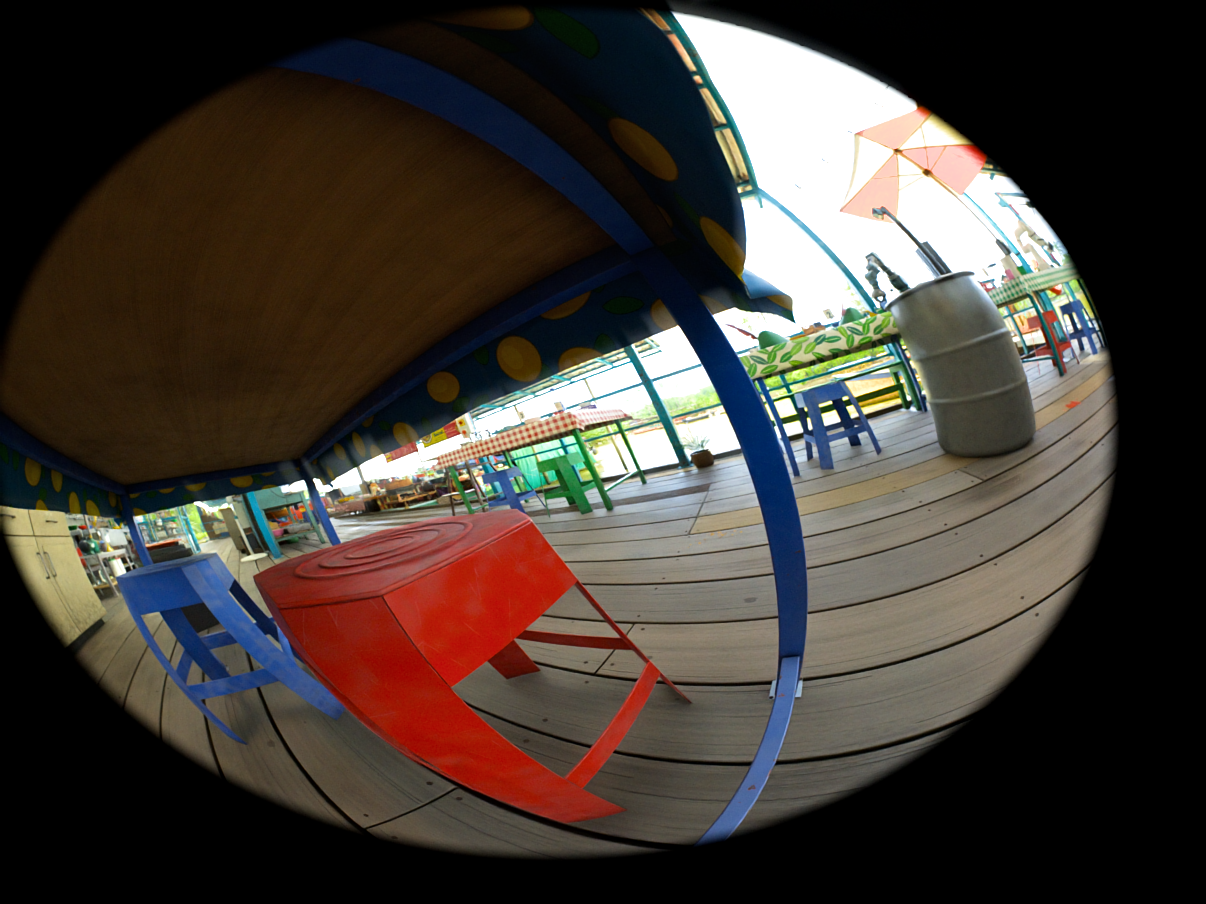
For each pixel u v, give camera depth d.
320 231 0.123
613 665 0.393
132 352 0.103
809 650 0.250
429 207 0.140
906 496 0.530
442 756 0.069
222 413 0.312
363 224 0.134
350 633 0.107
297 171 0.063
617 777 0.098
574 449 9.532
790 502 0.198
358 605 0.116
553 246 0.227
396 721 0.082
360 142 0.061
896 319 0.617
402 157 0.085
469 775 0.059
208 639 0.257
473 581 0.170
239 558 2.363
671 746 0.146
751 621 0.400
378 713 0.083
